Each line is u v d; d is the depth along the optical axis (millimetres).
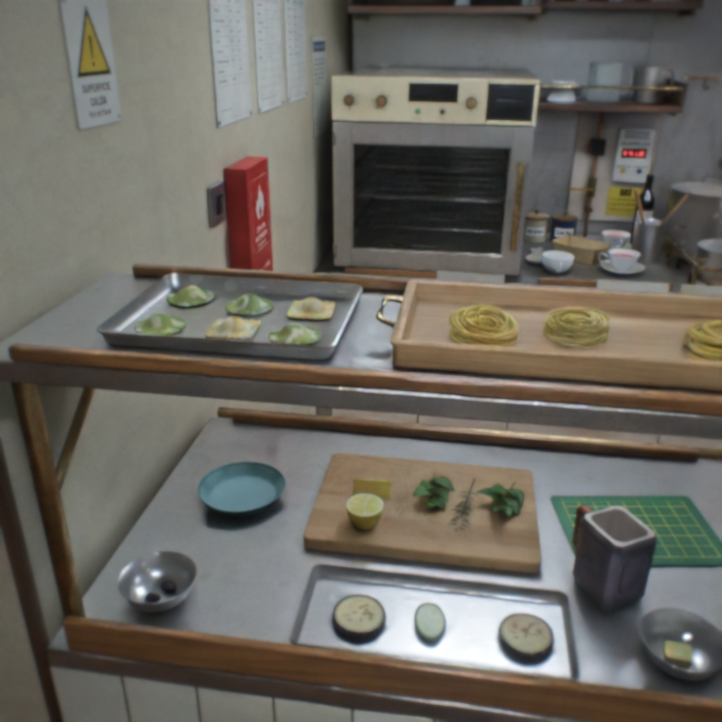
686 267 2653
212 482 1234
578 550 1004
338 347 774
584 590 1013
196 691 902
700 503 1210
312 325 823
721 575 1049
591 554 977
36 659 926
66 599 894
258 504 1190
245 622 958
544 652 898
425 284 883
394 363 724
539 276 2400
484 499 1178
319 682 864
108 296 916
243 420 1441
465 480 1228
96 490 1057
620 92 2676
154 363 708
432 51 2716
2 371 741
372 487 1172
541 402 663
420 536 1090
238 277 927
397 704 856
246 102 1593
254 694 890
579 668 868
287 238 2056
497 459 1330
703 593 1015
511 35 2653
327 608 978
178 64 1233
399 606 983
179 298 883
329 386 690
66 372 729
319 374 685
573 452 1354
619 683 873
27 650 919
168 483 1250
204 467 1297
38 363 731
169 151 1222
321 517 1131
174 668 891
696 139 2703
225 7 1423
